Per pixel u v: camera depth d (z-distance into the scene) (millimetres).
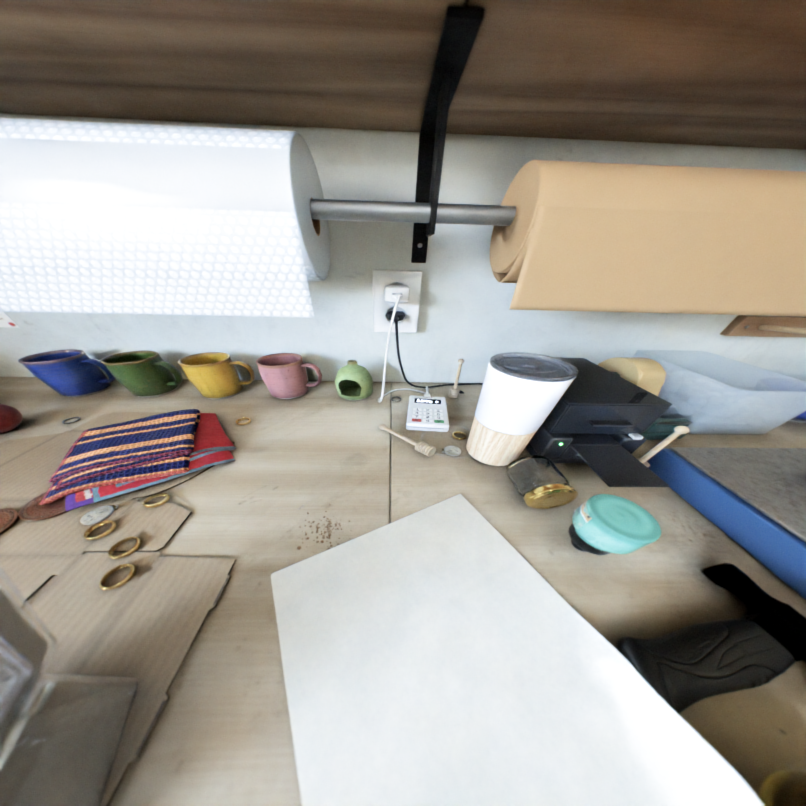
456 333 530
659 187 243
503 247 316
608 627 207
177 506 292
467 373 601
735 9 162
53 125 215
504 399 282
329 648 191
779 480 289
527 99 257
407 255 430
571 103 262
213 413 441
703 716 167
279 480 333
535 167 248
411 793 140
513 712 166
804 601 227
